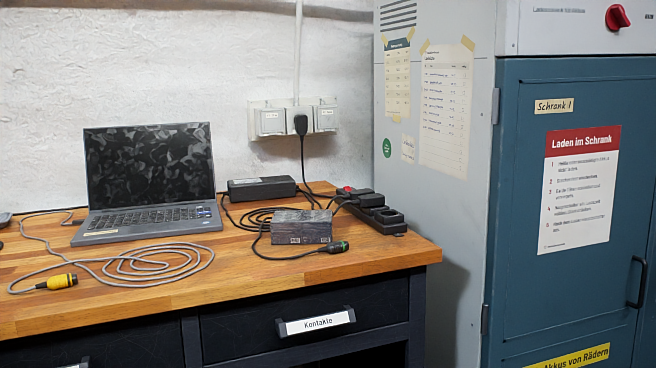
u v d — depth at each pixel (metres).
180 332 0.853
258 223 1.156
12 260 0.974
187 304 0.819
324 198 1.387
